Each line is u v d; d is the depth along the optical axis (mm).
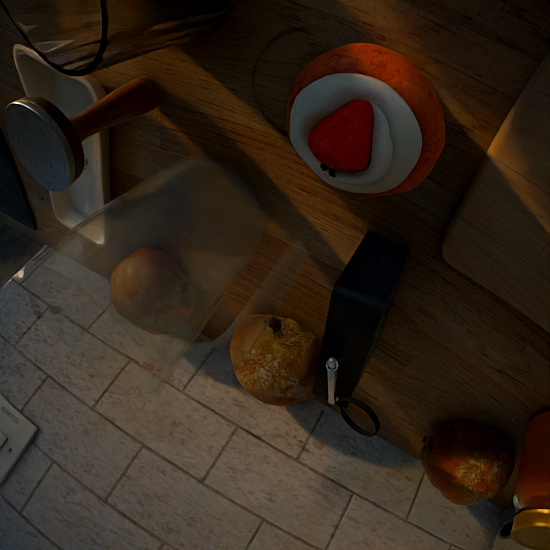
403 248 220
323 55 115
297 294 318
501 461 294
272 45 151
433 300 248
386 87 104
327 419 440
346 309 207
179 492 377
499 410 292
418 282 243
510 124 116
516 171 129
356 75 105
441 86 132
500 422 302
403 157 124
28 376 398
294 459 413
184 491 378
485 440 306
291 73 162
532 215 140
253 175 239
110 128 251
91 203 341
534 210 137
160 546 349
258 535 371
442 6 110
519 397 266
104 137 244
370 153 127
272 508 386
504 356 246
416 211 201
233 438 412
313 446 423
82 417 391
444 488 326
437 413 344
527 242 153
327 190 222
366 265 210
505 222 153
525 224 146
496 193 144
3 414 363
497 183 139
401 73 105
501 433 312
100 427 390
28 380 396
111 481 368
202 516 370
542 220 138
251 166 233
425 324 269
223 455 402
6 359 400
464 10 108
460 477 309
